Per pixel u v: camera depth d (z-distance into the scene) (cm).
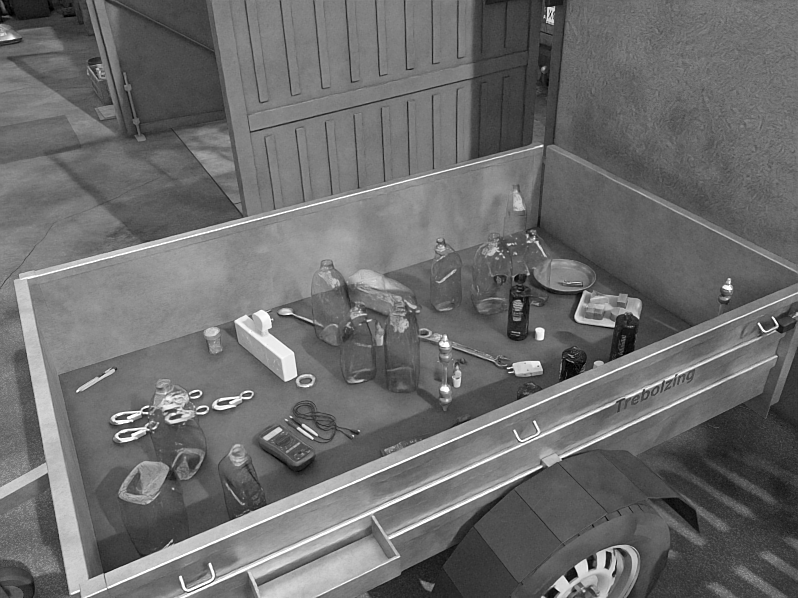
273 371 207.8
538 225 346.1
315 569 135.6
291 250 229.0
